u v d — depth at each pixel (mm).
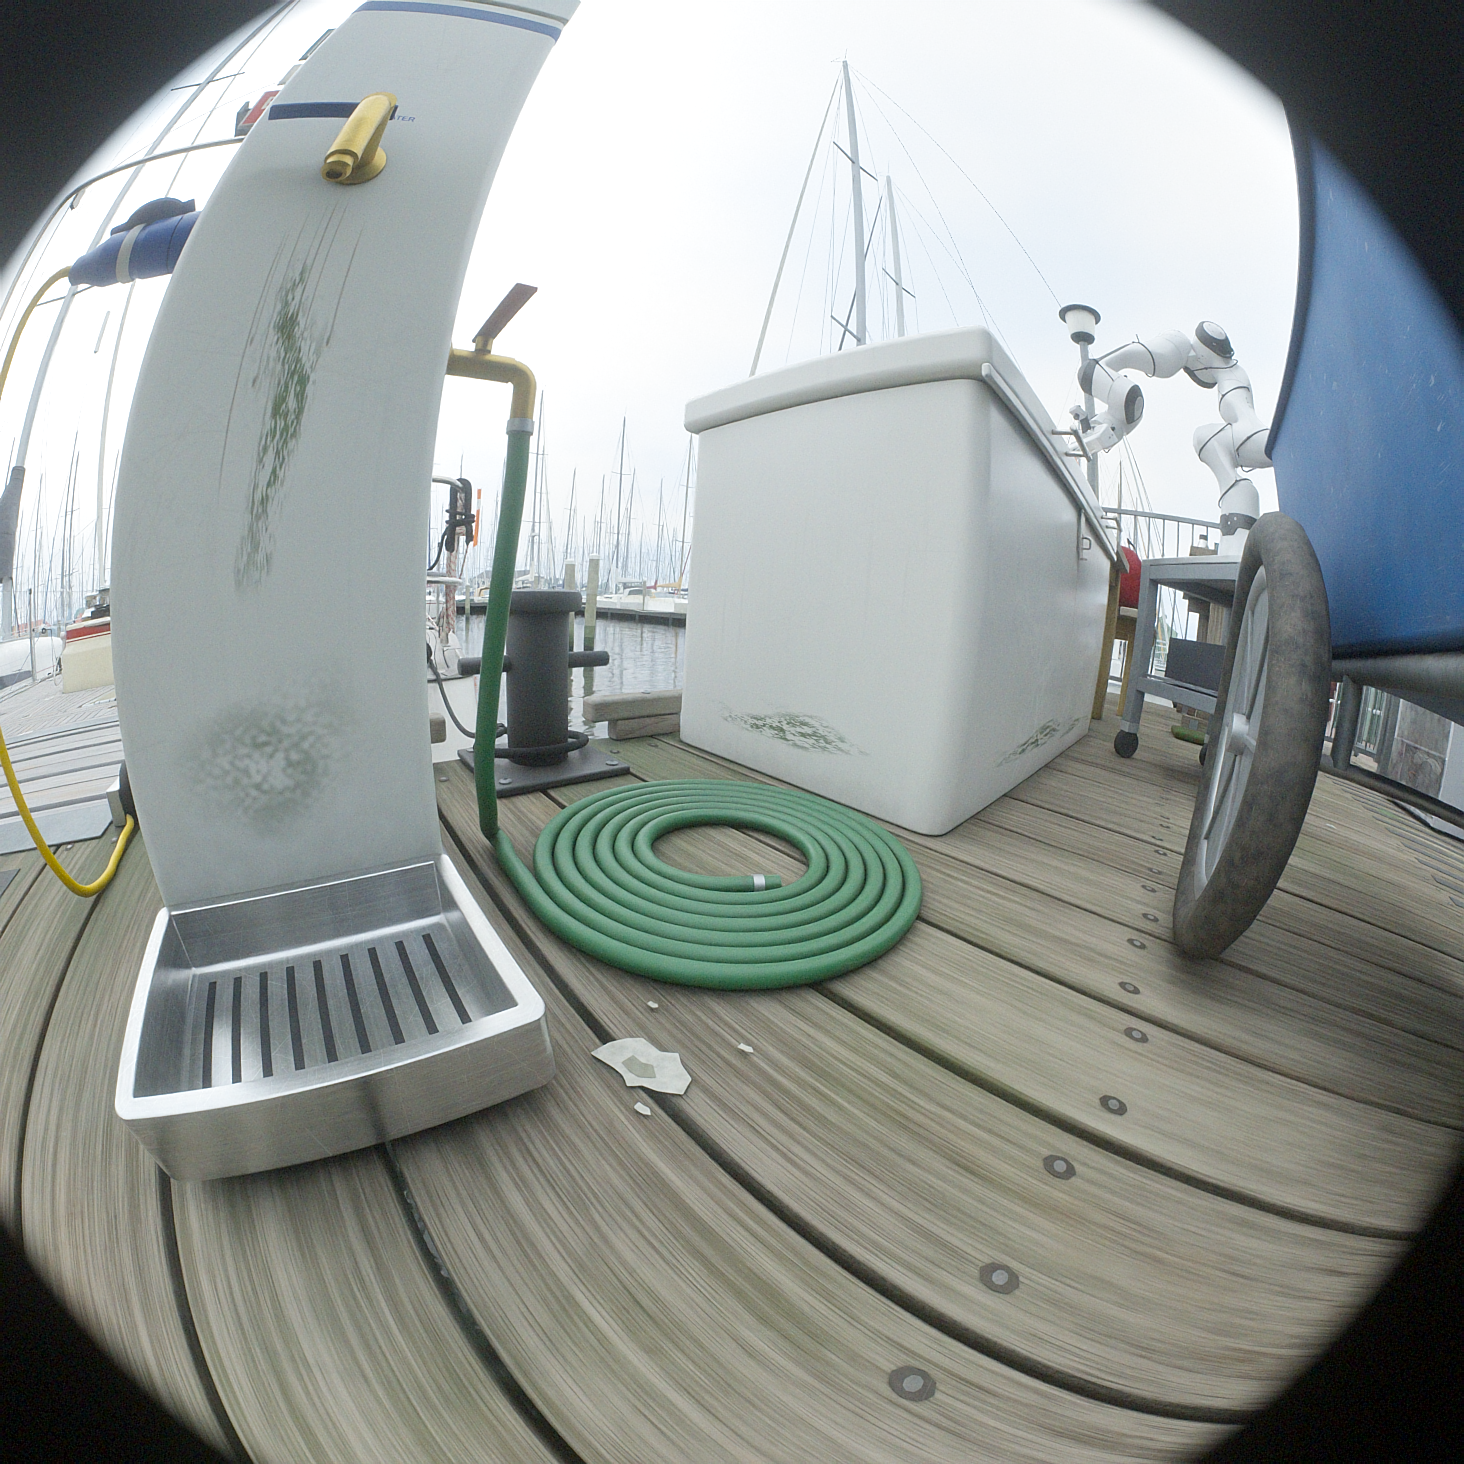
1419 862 357
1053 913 419
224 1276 63
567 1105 225
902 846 518
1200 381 748
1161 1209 124
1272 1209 81
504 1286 122
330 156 87
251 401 173
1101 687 1598
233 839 229
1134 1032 255
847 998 325
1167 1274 86
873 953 352
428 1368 73
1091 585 985
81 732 634
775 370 623
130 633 160
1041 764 896
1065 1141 189
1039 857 536
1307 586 164
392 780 299
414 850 319
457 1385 70
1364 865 414
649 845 497
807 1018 305
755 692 764
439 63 103
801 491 646
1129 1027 261
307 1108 132
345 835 283
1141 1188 142
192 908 204
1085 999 300
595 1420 70
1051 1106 215
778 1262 147
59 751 499
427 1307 101
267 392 178
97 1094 95
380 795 296
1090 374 842
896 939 371
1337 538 196
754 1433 68
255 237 118
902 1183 184
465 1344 90
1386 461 83
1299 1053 172
